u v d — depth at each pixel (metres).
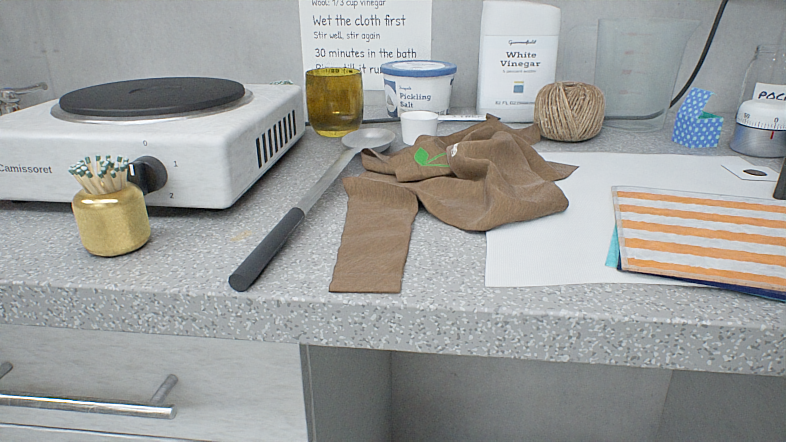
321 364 0.518
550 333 0.364
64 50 0.971
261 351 0.450
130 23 0.939
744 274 0.382
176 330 0.400
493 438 1.214
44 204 0.535
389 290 0.380
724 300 0.370
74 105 0.528
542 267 0.412
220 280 0.399
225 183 0.479
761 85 0.770
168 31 0.937
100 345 0.467
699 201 0.507
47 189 0.500
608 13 0.847
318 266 0.417
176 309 0.392
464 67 0.904
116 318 0.402
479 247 0.445
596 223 0.486
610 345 0.363
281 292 0.383
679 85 0.877
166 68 0.963
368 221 0.486
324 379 0.533
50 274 0.408
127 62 0.967
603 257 0.426
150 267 0.417
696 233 0.444
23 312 0.410
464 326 0.370
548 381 1.136
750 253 0.411
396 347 0.383
